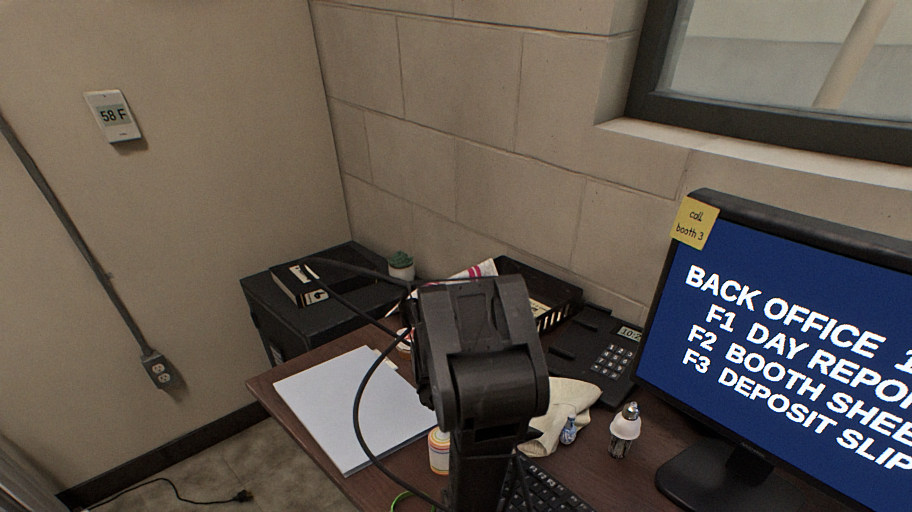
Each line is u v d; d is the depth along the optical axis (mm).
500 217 1190
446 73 1097
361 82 1329
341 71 1370
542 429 801
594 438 848
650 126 893
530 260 1187
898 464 548
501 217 1188
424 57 1122
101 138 1209
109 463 1668
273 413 912
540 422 822
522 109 996
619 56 854
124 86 1188
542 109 963
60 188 1210
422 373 589
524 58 940
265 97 1381
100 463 1647
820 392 574
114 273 1373
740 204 557
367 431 851
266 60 1338
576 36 850
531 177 1062
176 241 1429
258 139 1425
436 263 1485
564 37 866
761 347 603
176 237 1423
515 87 984
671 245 634
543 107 959
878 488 576
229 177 1428
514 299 372
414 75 1172
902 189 645
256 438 1912
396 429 854
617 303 1059
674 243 629
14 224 1194
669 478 765
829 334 539
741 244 565
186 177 1360
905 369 502
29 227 1213
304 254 1714
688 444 834
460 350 358
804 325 554
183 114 1284
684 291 648
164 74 1221
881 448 553
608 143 897
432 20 1058
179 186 1361
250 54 1309
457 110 1125
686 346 685
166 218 1382
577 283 1114
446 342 358
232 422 1888
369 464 814
